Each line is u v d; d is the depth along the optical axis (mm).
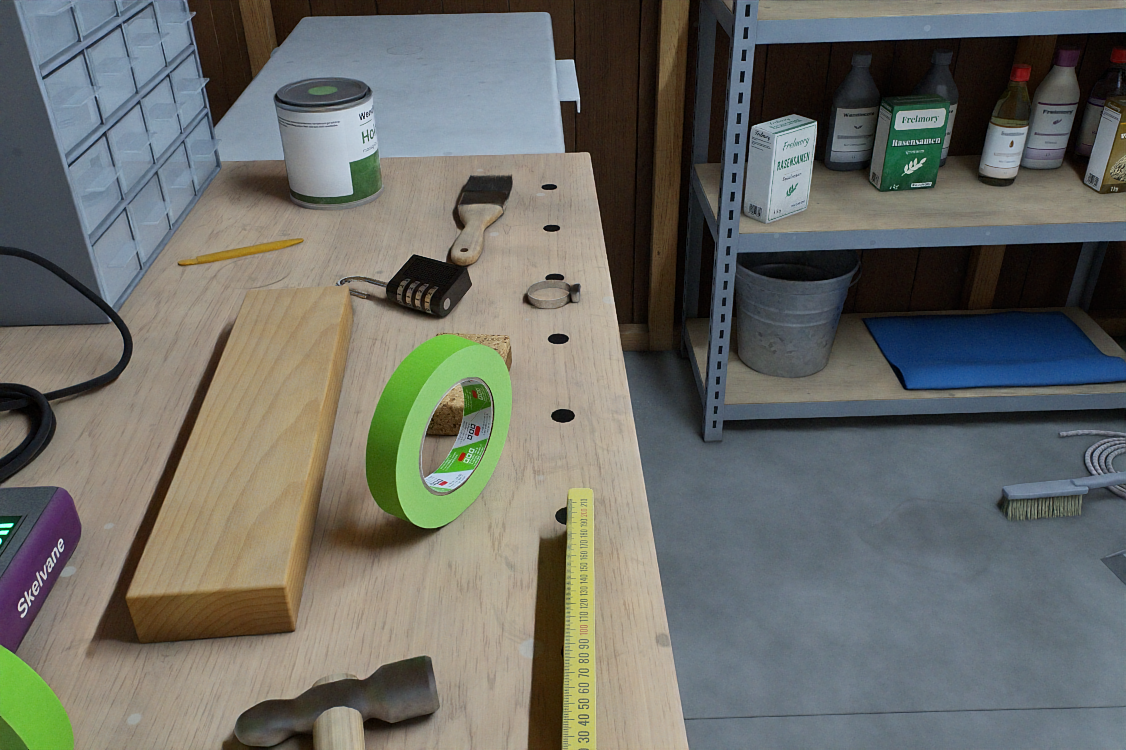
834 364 2326
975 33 1793
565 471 722
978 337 2411
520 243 1056
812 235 1988
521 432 764
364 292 921
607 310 927
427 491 640
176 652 583
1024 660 1703
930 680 1669
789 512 2036
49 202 856
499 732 532
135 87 1004
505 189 1143
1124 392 2212
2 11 776
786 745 1565
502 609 607
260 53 2164
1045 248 2525
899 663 1700
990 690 1651
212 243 1067
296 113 1086
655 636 587
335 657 577
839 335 2440
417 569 638
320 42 1915
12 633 567
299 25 2034
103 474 728
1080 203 2073
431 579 630
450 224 1101
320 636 591
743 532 1986
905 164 2119
